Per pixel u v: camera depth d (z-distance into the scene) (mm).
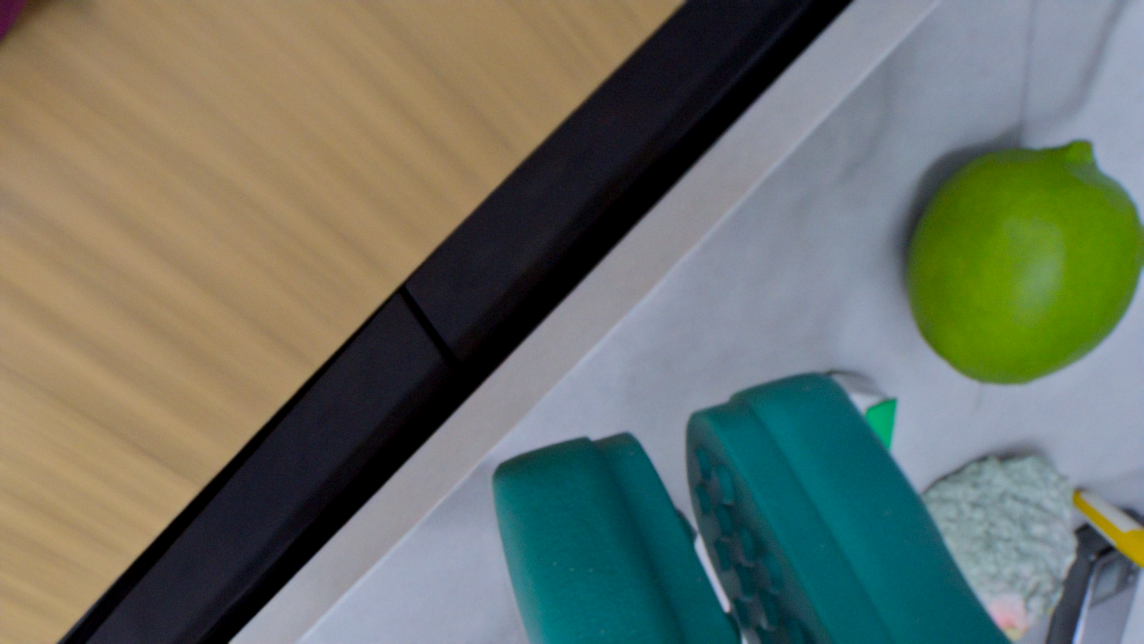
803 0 285
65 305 289
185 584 457
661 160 316
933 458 333
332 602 330
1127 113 248
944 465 336
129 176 266
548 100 269
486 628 349
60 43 239
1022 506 319
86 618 572
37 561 351
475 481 304
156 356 306
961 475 335
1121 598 391
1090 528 373
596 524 64
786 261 267
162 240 281
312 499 402
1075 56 234
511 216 369
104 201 270
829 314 282
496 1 248
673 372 288
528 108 270
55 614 369
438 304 385
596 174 338
